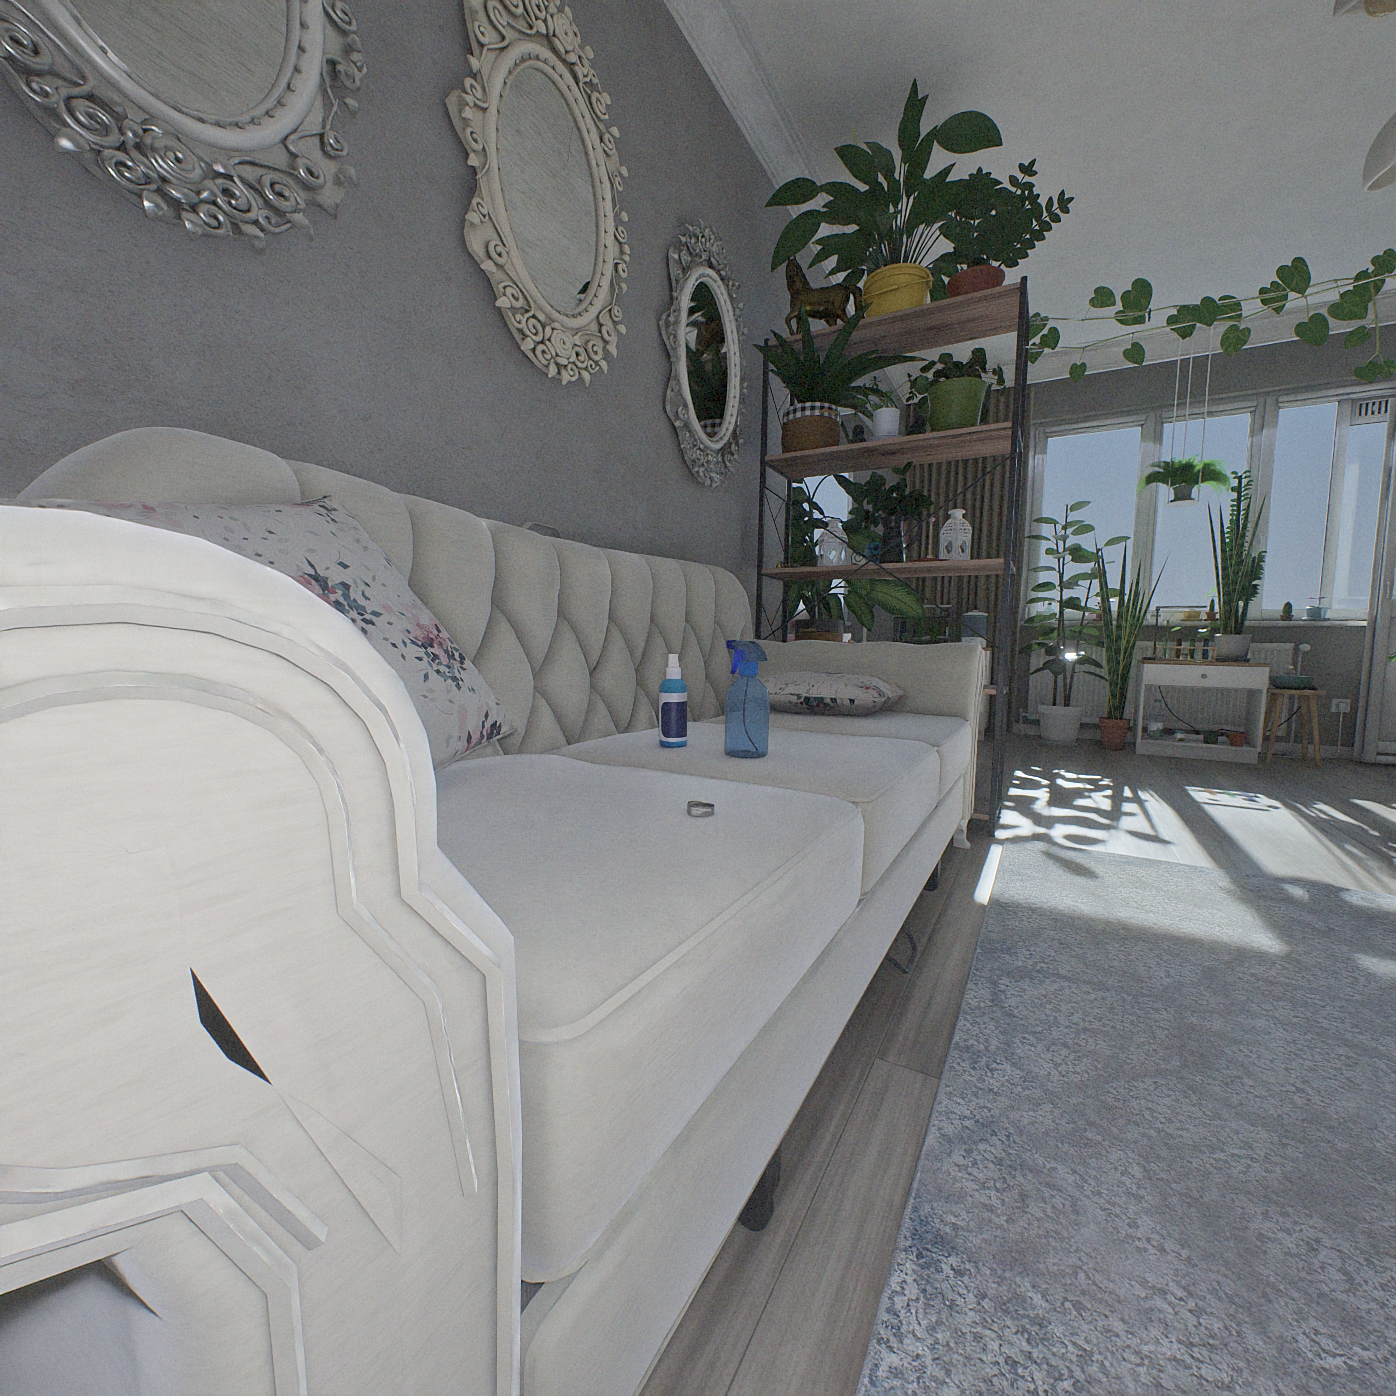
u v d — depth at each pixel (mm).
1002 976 1205
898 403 4784
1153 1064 955
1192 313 1965
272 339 1026
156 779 167
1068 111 2414
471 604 1112
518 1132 297
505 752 1202
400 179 1202
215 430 965
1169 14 2041
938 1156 772
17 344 779
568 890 489
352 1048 220
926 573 2398
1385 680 3750
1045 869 1809
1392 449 3705
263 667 188
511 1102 289
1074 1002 1120
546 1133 324
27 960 148
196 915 176
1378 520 3761
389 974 232
